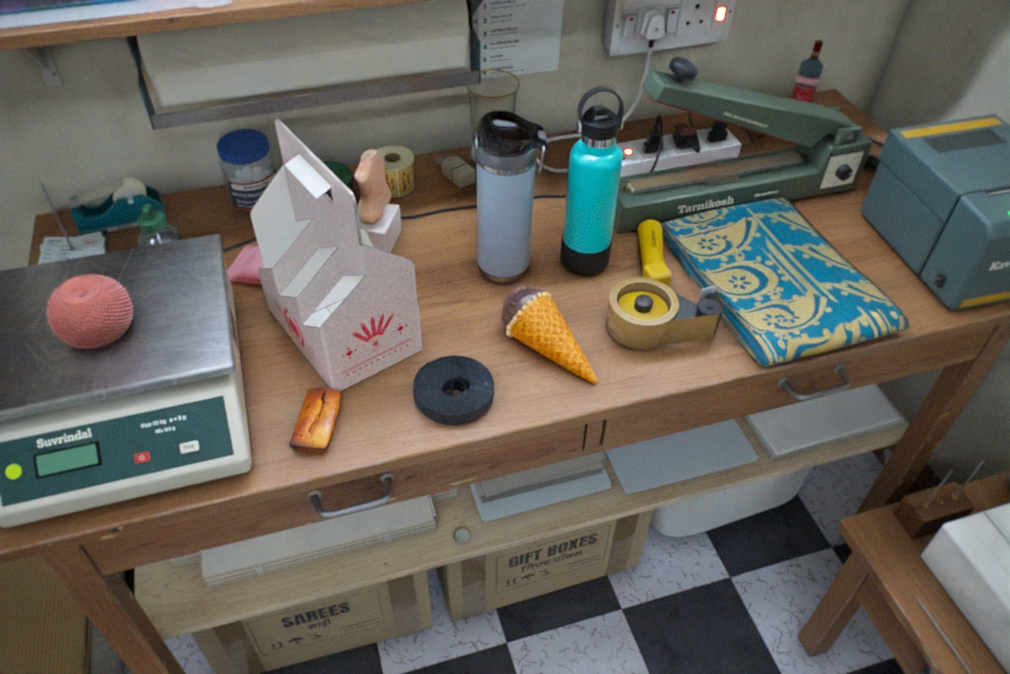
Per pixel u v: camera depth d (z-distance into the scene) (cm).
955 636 123.2
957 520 125.9
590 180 111.5
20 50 118.2
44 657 151.4
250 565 132.8
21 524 93.8
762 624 167.8
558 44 142.9
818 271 121.2
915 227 123.3
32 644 153.1
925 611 125.8
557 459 118.0
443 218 133.9
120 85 125.9
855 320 113.4
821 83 167.0
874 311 114.8
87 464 92.4
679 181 131.0
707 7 141.2
